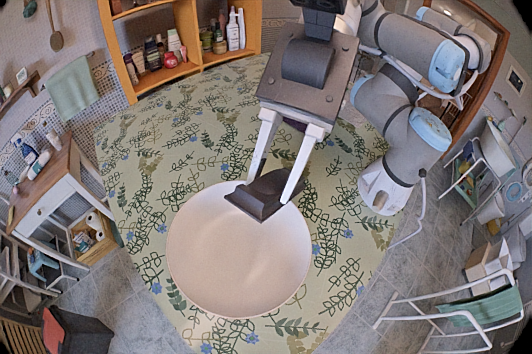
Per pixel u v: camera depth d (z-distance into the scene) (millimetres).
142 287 947
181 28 728
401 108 248
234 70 713
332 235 315
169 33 715
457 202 1350
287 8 1190
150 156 418
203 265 269
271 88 153
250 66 742
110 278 937
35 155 515
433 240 1131
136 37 706
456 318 380
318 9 100
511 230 736
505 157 550
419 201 1378
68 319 423
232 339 208
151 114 526
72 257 809
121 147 438
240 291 246
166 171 391
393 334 737
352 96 339
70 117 629
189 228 293
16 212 352
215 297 230
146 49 692
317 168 406
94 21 461
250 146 440
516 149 614
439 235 1151
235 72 699
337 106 137
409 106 244
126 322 771
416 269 1007
